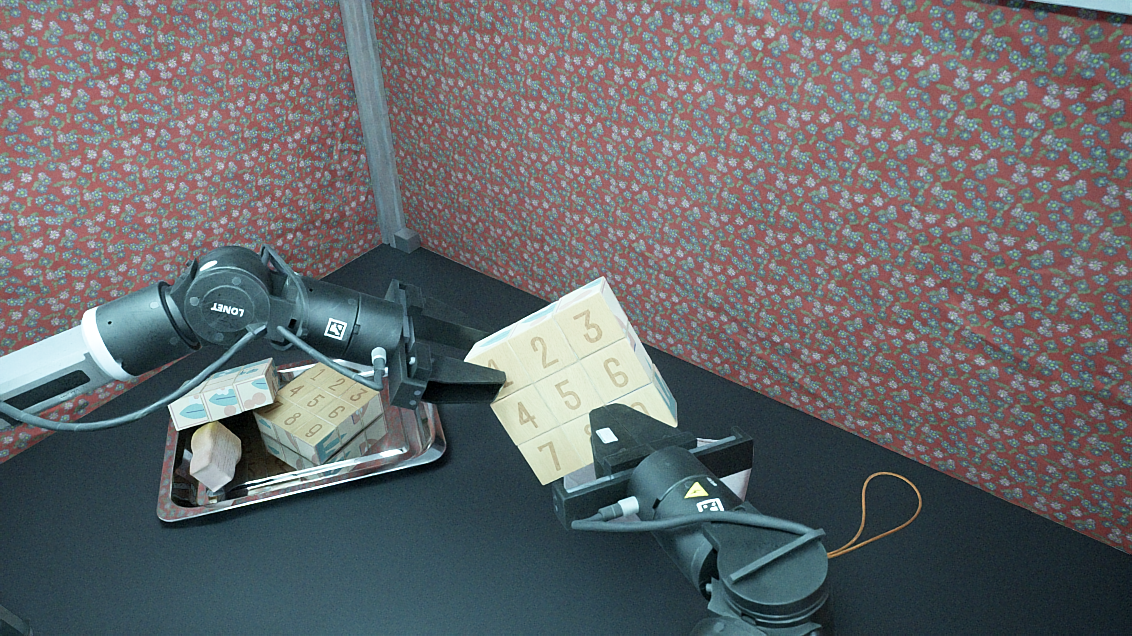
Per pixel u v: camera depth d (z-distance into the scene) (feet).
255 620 3.020
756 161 3.372
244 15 3.865
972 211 2.925
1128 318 2.787
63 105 3.334
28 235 3.410
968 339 3.201
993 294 3.040
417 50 4.296
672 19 3.266
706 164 3.535
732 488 3.117
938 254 3.092
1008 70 2.614
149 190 3.792
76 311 3.713
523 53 3.850
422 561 3.236
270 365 3.862
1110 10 2.265
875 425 3.717
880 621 3.011
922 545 3.295
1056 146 2.644
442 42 4.148
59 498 3.509
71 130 3.398
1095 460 3.138
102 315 1.746
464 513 3.436
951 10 2.625
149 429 3.861
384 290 4.834
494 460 3.689
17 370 1.731
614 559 3.242
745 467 1.791
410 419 3.910
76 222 3.560
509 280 4.861
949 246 3.048
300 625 3.002
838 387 3.734
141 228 3.829
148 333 1.747
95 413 3.953
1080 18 2.422
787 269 3.562
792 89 3.106
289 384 3.882
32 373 1.718
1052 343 2.999
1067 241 2.778
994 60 2.624
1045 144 2.661
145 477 3.609
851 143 3.073
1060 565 3.213
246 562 3.234
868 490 3.537
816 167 3.216
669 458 1.629
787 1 2.939
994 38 2.591
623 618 3.024
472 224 4.797
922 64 2.767
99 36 3.352
